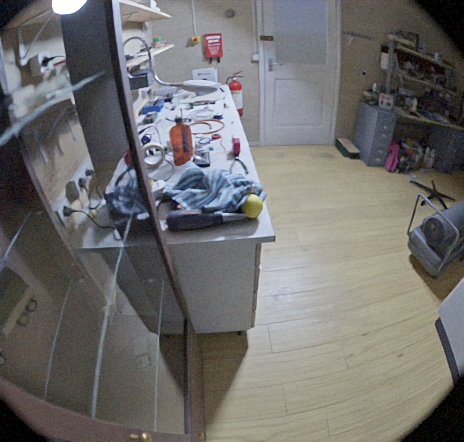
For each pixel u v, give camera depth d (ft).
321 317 4.595
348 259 5.623
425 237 4.568
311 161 9.076
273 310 4.843
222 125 4.748
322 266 5.556
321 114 9.248
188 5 6.369
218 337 4.477
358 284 5.060
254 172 3.411
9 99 0.835
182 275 3.142
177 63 7.775
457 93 7.251
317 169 8.644
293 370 3.838
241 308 3.747
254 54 7.595
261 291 5.209
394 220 6.470
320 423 2.952
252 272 3.174
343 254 5.753
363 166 8.763
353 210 6.919
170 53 7.506
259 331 4.519
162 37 7.081
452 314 3.292
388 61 6.792
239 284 3.325
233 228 2.638
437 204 6.862
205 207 2.552
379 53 7.299
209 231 2.625
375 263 5.428
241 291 3.438
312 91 8.617
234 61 7.851
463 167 8.574
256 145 10.022
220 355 4.191
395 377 3.260
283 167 8.807
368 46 7.173
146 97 6.250
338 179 8.144
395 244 5.790
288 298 5.022
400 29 6.376
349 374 3.575
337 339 4.174
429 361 3.245
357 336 4.139
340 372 3.646
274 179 8.268
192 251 2.868
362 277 5.185
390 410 2.762
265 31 7.121
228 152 3.879
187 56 7.636
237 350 4.250
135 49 5.380
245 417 3.236
